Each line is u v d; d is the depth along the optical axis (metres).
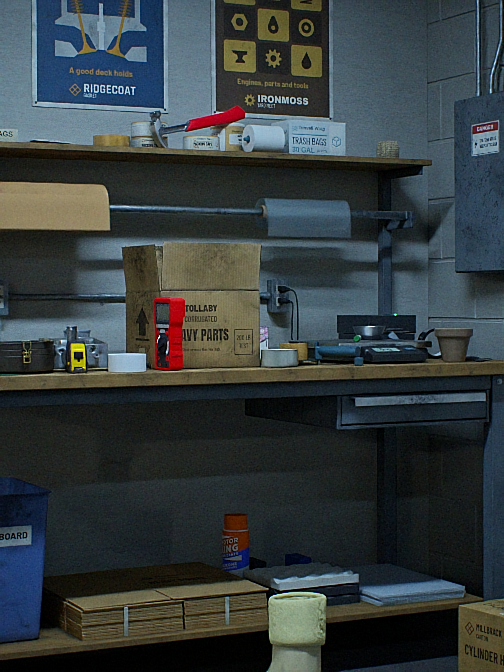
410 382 4.263
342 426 4.170
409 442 5.106
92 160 4.561
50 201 4.258
